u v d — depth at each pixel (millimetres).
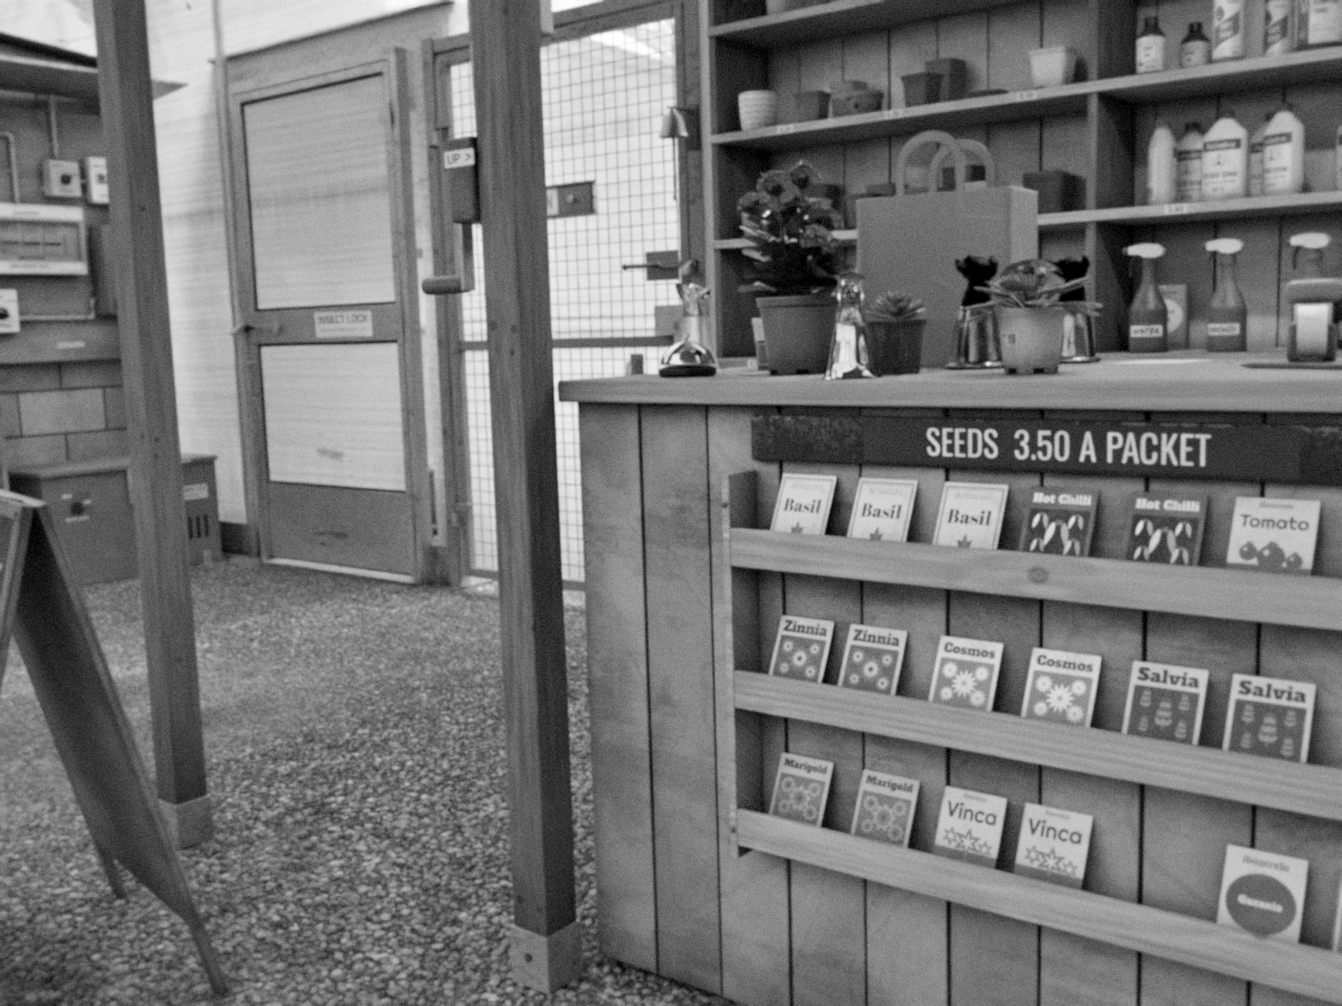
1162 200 3110
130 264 2452
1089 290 3176
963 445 1546
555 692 1956
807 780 1740
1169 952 1412
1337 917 1343
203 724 3454
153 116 2463
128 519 5646
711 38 3758
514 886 2000
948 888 1569
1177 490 1416
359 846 2581
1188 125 3169
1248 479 1355
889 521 1605
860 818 1679
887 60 3728
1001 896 1527
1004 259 1924
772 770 1792
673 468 1838
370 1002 1979
